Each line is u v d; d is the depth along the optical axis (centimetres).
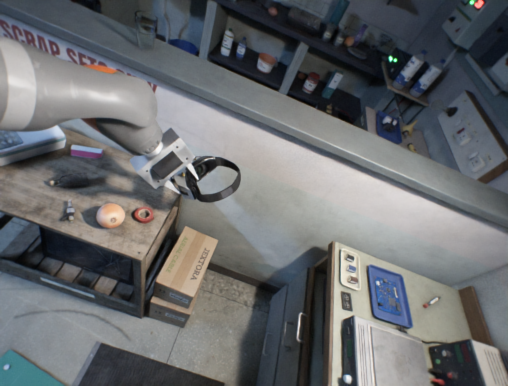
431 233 99.3
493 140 122.1
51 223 79.6
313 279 114.8
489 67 145.5
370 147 84.5
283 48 276.7
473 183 91.8
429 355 92.5
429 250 106.5
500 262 102.3
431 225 96.3
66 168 91.6
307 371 92.7
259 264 146.4
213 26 230.2
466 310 108.3
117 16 252.1
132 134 57.8
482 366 77.9
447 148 155.3
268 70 258.9
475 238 96.1
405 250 109.8
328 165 87.1
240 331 150.6
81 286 126.0
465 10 163.7
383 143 88.7
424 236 101.3
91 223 83.3
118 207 81.6
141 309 125.4
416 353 82.6
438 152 161.1
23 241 137.6
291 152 86.6
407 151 90.6
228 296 159.9
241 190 105.5
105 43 73.2
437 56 201.5
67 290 132.4
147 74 75.5
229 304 157.3
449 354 85.5
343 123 88.2
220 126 85.3
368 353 79.2
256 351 147.1
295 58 232.8
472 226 92.3
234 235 130.6
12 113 37.8
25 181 84.6
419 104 200.0
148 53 76.8
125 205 90.4
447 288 113.6
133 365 126.8
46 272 132.7
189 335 141.5
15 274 130.1
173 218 116.4
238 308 157.6
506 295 98.6
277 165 91.9
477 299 106.8
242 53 255.6
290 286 135.9
